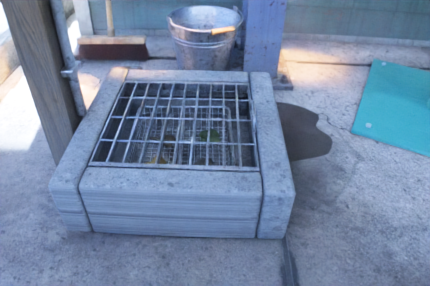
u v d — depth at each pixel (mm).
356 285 727
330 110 1264
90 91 1352
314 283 733
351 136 1144
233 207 747
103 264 765
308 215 883
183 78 1093
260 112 947
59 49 813
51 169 1004
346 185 966
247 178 750
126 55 1528
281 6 1222
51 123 902
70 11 2097
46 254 778
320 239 824
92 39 1485
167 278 743
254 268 764
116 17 1725
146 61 1558
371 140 1128
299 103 1298
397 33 1720
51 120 895
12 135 1129
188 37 1234
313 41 1768
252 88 1053
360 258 781
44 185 953
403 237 824
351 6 1644
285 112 1246
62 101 856
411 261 771
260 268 764
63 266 757
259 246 810
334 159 1053
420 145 1086
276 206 741
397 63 1595
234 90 1088
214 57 1294
